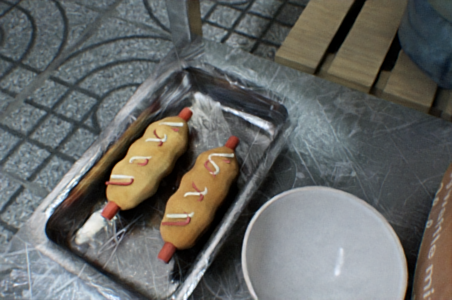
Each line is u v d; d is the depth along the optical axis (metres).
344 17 0.772
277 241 0.382
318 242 0.390
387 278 0.345
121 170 0.406
